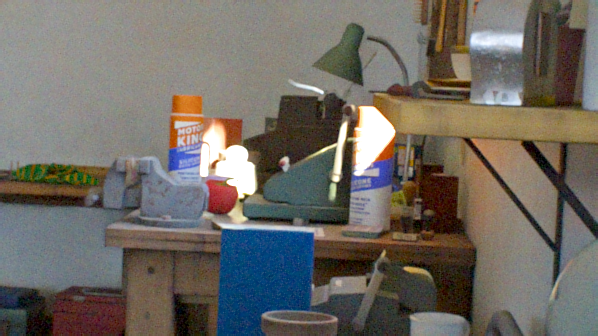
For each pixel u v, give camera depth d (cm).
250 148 363.5
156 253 250.1
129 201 255.9
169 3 504.0
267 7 502.6
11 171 476.0
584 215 83.3
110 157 508.2
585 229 134.4
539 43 76.6
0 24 507.1
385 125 261.2
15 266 512.0
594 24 76.2
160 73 505.6
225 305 205.6
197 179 310.4
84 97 507.3
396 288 220.1
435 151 375.9
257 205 271.4
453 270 248.0
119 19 505.1
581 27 143.0
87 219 509.9
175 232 245.7
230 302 205.6
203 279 250.0
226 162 336.1
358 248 244.5
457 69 141.9
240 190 326.0
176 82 505.6
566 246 145.4
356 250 244.6
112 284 510.9
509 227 196.9
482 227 235.8
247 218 273.4
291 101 362.4
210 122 357.0
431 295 219.9
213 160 355.3
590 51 76.6
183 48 504.7
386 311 215.1
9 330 468.3
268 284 205.1
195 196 253.8
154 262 250.2
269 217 271.5
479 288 235.6
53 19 506.2
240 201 310.7
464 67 140.7
